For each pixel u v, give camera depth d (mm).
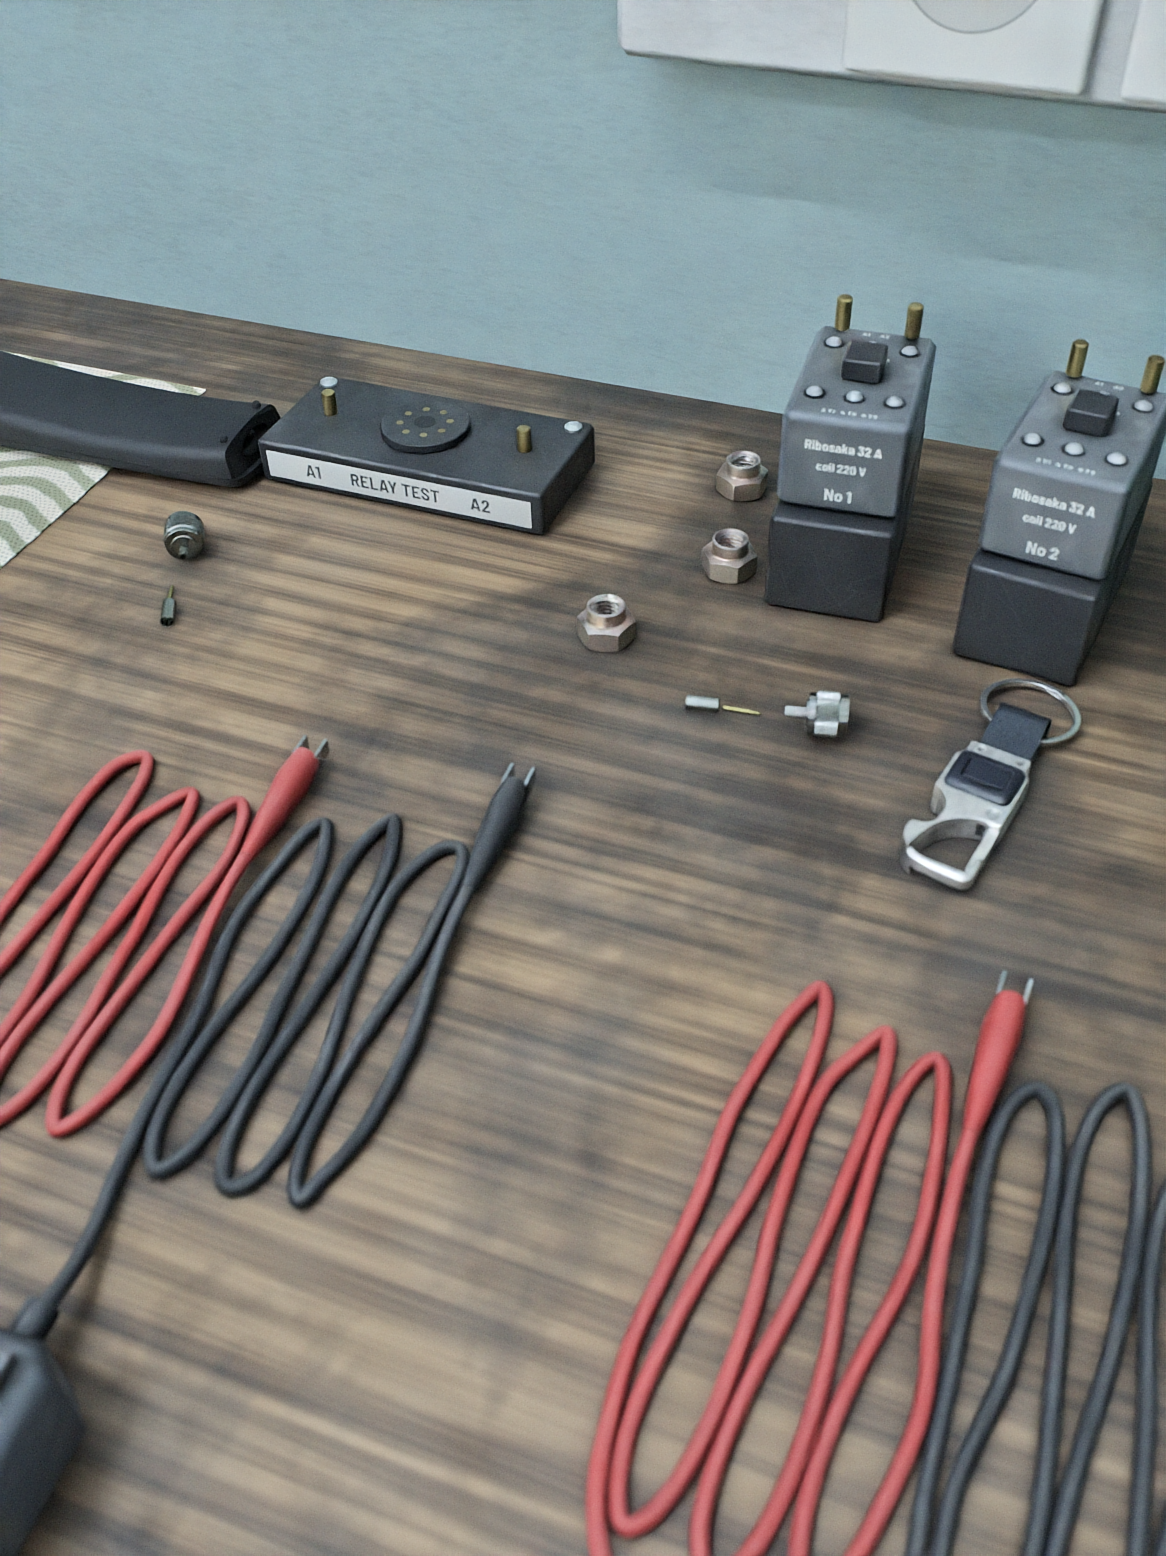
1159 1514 315
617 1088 396
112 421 623
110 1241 366
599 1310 351
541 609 552
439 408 615
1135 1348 342
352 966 423
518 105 606
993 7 482
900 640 535
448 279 674
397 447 598
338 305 706
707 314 638
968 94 541
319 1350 345
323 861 454
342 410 623
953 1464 320
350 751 496
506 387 675
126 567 577
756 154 584
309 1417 333
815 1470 319
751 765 488
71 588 567
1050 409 500
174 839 462
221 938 432
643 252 630
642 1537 314
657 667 526
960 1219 366
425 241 665
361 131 640
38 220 738
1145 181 539
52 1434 310
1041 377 602
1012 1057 393
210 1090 398
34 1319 335
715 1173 373
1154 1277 350
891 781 481
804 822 468
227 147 670
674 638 538
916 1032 408
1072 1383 336
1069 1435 328
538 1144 384
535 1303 352
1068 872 451
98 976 428
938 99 546
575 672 525
